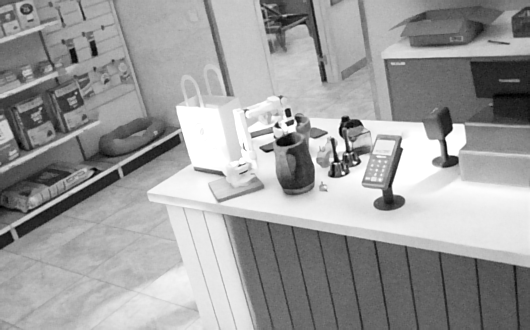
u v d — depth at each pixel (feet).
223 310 8.271
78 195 16.023
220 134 7.463
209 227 7.652
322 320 7.152
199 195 7.399
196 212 7.676
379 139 6.142
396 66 11.690
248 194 7.138
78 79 16.873
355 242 6.308
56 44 16.630
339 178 7.014
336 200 6.549
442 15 11.899
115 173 16.860
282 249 7.023
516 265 5.312
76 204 16.000
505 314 5.602
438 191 6.261
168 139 18.217
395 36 13.158
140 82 18.822
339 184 6.876
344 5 20.671
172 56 17.488
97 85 17.737
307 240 6.715
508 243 5.205
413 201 6.185
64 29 16.776
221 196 7.111
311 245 6.712
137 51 18.280
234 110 7.158
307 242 6.729
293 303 7.330
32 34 16.081
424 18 12.051
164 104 18.608
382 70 13.702
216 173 7.851
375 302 6.515
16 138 15.994
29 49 16.054
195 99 8.030
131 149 17.262
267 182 7.326
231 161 7.583
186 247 8.138
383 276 6.285
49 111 16.647
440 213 5.869
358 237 6.254
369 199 6.416
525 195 5.840
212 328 8.629
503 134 5.932
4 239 14.575
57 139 15.533
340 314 6.923
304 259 6.877
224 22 16.374
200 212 7.627
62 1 16.654
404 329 6.436
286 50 26.303
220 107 7.351
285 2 30.532
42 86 16.426
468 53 10.713
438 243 5.490
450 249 5.441
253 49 17.355
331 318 7.043
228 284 7.942
